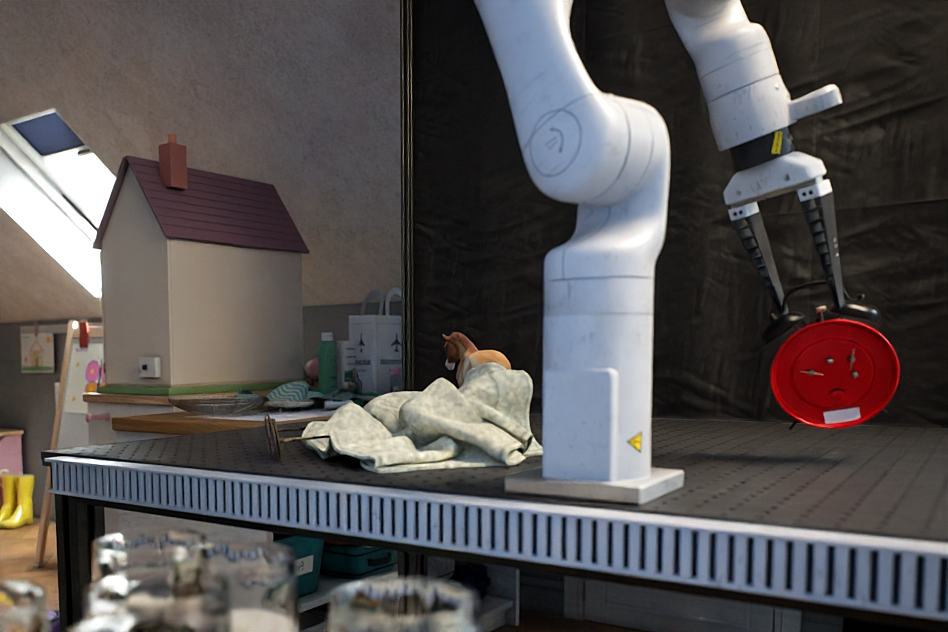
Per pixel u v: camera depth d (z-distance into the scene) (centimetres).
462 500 77.4
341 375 279.3
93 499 114.1
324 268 327.6
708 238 151.5
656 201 75.7
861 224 138.5
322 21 230.7
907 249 135.0
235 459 106.6
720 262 150.9
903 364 136.4
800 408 96.4
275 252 271.9
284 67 249.6
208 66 260.6
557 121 73.6
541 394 172.7
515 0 77.3
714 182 150.4
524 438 101.0
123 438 218.6
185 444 124.8
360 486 86.1
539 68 75.2
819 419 95.9
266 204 279.6
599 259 73.9
